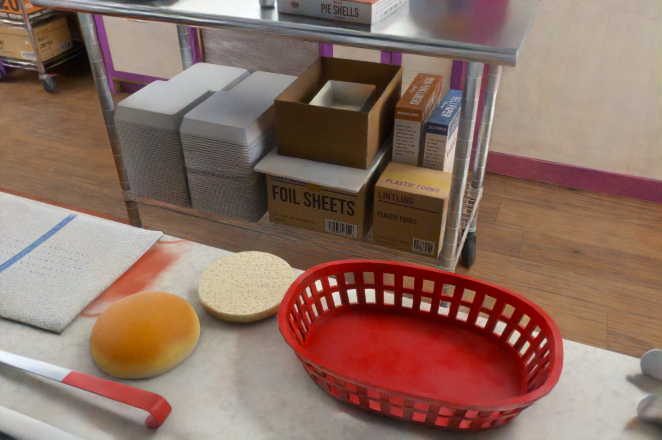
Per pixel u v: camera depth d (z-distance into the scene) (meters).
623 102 2.224
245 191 1.714
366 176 1.581
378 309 0.586
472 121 1.336
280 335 0.565
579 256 2.096
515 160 2.503
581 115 2.310
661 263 2.060
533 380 0.491
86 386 0.493
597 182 2.418
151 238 0.685
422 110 1.573
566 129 2.362
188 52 2.066
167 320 0.541
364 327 0.568
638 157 2.313
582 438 0.470
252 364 0.536
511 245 2.152
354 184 1.548
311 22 1.306
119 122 1.754
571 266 2.051
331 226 1.695
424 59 2.502
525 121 2.409
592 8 2.092
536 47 2.236
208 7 1.412
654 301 1.903
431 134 1.597
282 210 1.731
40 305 0.595
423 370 0.524
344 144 1.587
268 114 1.707
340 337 0.558
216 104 1.732
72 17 3.475
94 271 0.638
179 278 0.634
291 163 1.642
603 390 0.508
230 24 1.352
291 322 0.523
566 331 1.799
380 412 0.484
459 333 0.560
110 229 0.701
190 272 0.642
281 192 1.694
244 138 1.612
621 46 2.123
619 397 0.502
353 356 0.538
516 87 2.348
